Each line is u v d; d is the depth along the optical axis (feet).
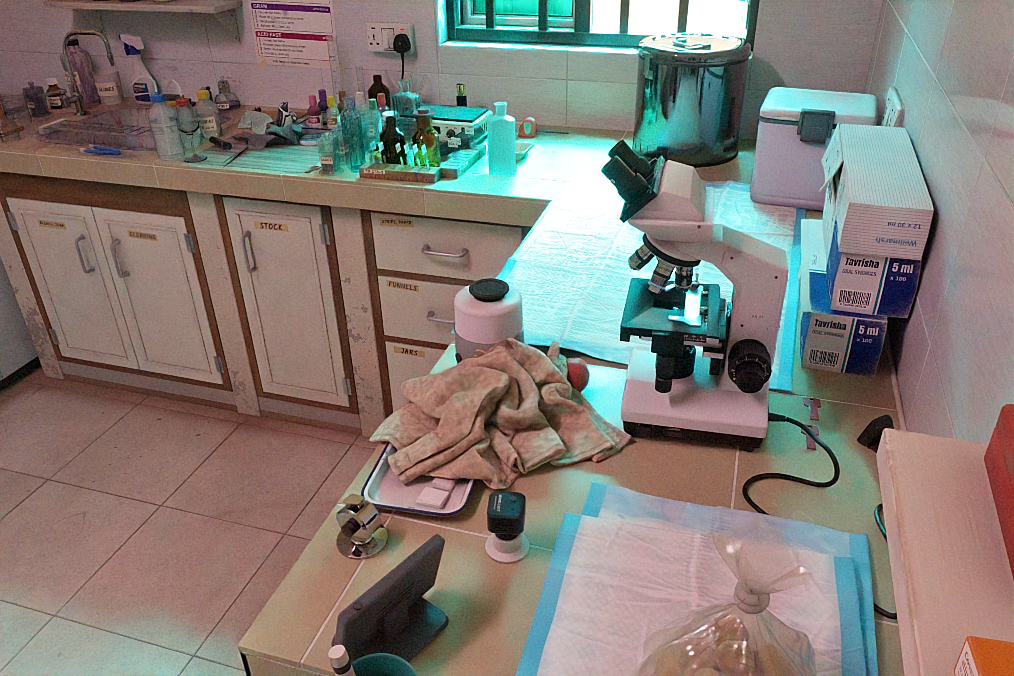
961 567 1.105
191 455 8.179
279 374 8.304
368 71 8.300
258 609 6.469
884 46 6.132
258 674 2.792
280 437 8.403
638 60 6.815
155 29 8.819
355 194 6.754
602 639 2.702
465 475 3.338
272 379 8.364
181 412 8.826
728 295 4.793
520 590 2.917
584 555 3.020
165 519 7.385
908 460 1.300
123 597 6.605
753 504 3.248
